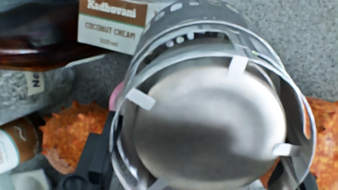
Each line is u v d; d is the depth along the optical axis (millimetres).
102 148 147
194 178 165
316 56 299
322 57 297
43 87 371
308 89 309
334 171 253
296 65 308
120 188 436
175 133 155
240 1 315
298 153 155
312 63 302
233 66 138
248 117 149
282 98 186
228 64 141
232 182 165
